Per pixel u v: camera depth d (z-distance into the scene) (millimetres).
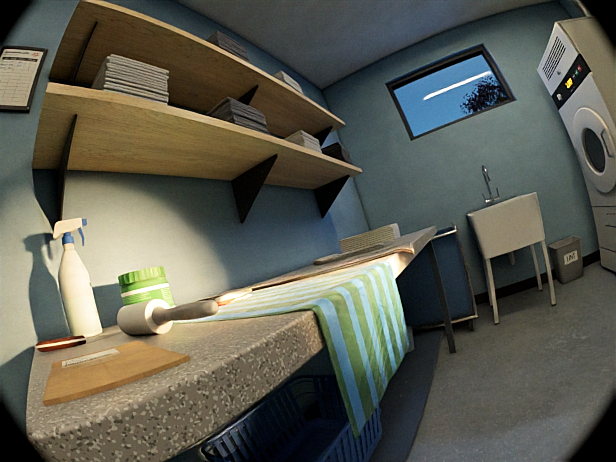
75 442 64
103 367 167
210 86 1064
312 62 2373
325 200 1908
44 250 509
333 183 1869
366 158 2705
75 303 427
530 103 1777
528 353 1060
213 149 902
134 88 534
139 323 328
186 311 302
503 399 839
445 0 1659
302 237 1649
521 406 720
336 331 288
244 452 669
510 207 1531
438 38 2173
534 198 1428
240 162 1094
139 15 565
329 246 1900
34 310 433
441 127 2327
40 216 516
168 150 793
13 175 443
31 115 501
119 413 95
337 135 2830
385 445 715
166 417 116
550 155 1730
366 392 303
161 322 330
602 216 1197
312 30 1922
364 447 643
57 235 451
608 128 821
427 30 2104
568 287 1449
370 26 1987
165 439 108
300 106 1482
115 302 665
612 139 809
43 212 527
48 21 496
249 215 1315
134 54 704
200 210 1069
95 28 505
